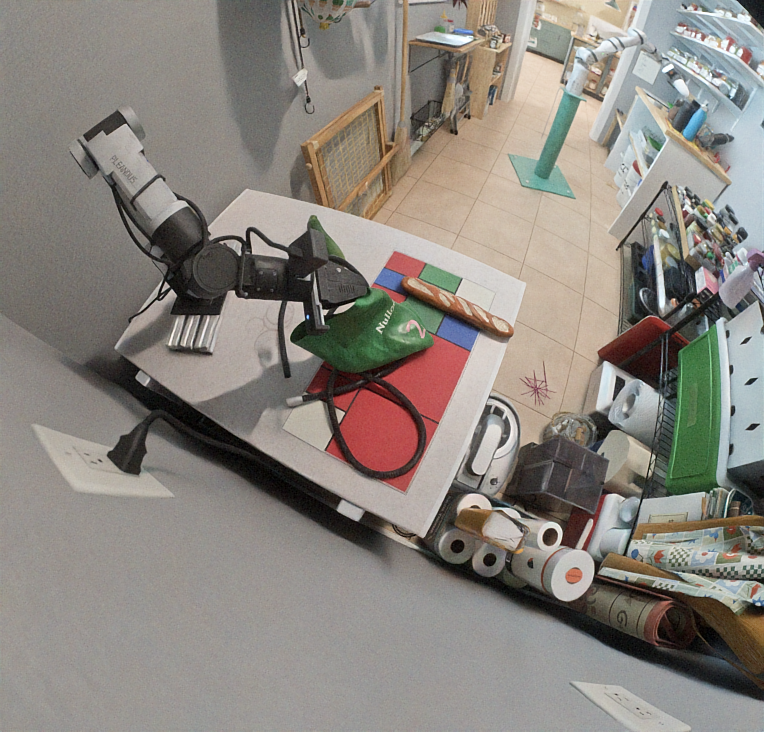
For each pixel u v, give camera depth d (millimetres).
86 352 598
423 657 199
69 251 449
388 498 524
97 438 280
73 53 190
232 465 751
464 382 586
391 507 519
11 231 304
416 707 122
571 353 1319
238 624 144
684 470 602
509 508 849
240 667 106
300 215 750
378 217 1626
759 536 216
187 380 612
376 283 663
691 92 822
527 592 924
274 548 324
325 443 558
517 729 106
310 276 404
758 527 223
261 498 566
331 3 377
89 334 588
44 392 261
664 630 296
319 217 743
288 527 460
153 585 131
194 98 494
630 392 927
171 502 270
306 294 413
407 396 579
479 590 664
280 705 91
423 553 1002
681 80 556
